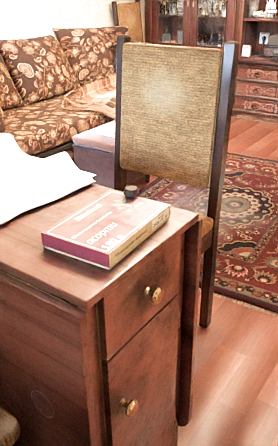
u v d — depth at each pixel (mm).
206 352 1647
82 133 2764
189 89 1444
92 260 787
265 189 2894
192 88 1438
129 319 853
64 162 1093
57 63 3327
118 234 820
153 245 847
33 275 765
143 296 875
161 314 962
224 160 1498
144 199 949
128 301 832
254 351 1648
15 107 3095
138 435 1023
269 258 2179
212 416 1405
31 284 775
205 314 1737
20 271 779
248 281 2016
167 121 1525
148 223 859
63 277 759
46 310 742
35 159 1225
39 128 2679
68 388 797
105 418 908
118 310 811
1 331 863
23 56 3154
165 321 988
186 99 1461
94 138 2671
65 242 805
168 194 2844
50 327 755
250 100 4275
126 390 917
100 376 850
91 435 821
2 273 805
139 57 1515
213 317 1817
